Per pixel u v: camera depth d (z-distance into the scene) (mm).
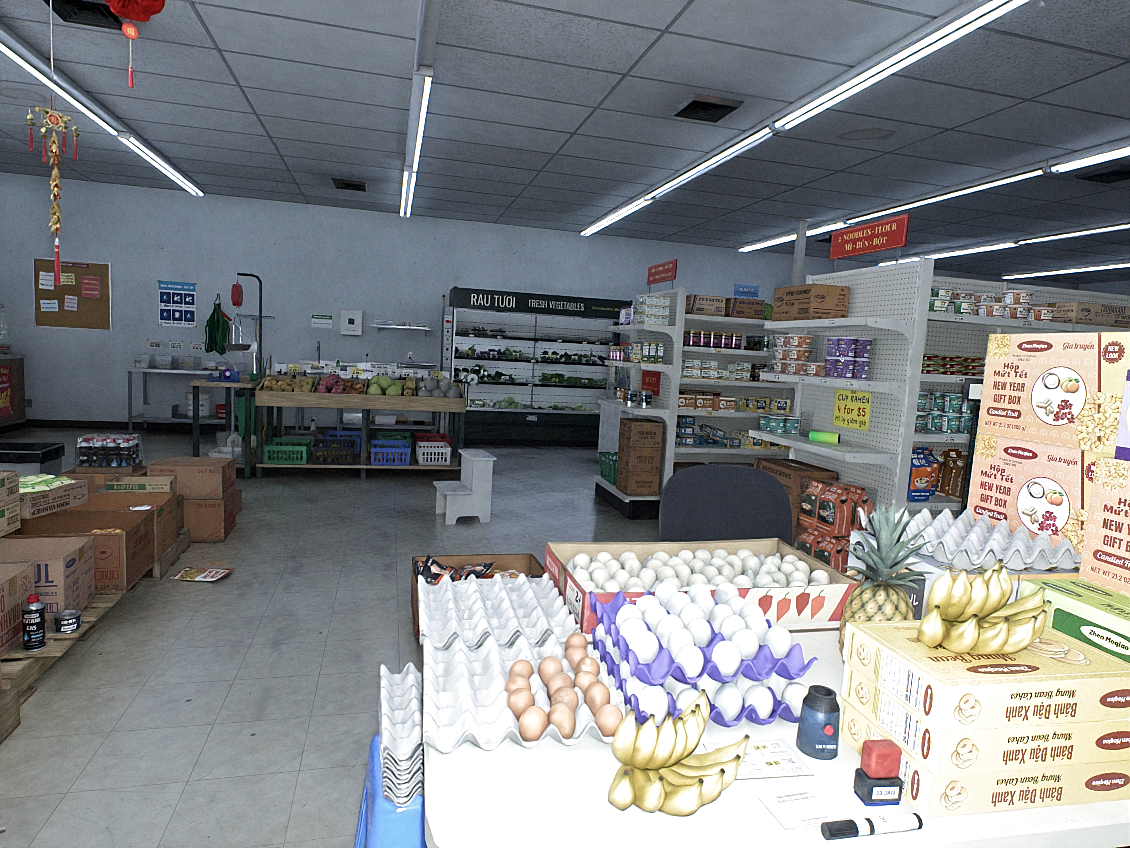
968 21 3115
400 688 1390
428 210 8751
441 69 4240
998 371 1522
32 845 1685
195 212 8460
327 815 1850
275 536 4383
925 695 861
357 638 2956
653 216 8318
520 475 6982
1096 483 1222
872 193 6633
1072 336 1352
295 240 8784
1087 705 880
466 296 8703
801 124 4843
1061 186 6021
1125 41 3405
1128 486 1167
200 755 2080
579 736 954
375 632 3028
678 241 10006
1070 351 1355
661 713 1006
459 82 4433
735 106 4482
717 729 1036
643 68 4055
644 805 800
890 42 3558
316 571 3772
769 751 978
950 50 3606
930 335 3843
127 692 2414
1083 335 1330
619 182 6775
